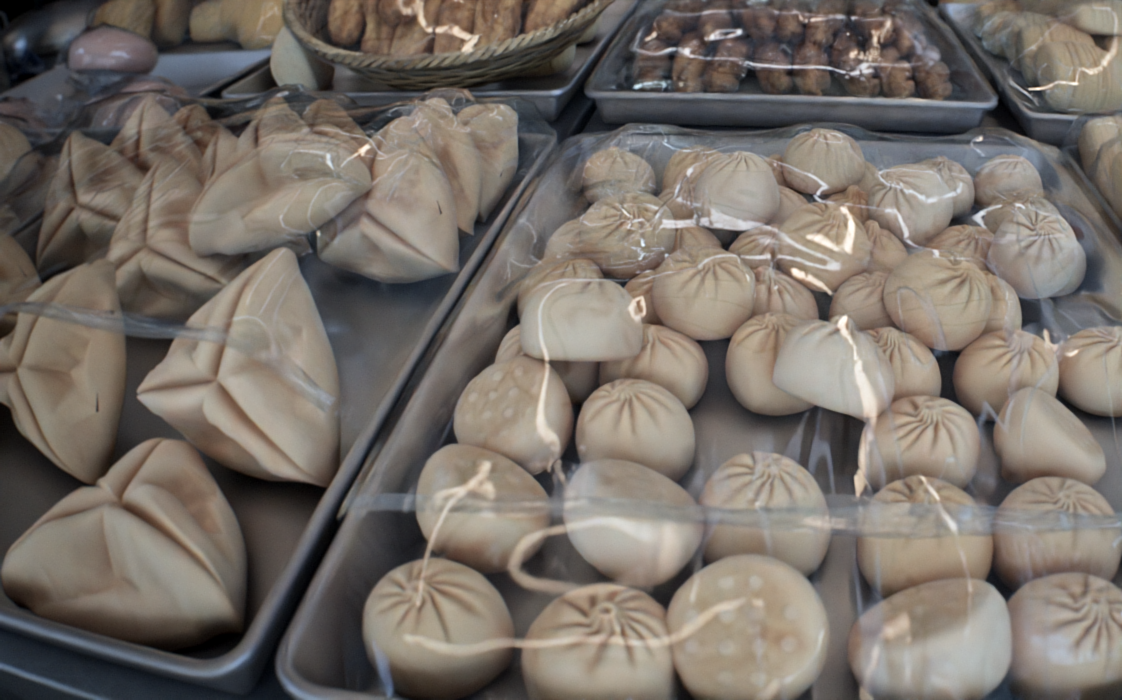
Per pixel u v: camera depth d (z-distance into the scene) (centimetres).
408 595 28.2
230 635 29.7
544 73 101.9
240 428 35.0
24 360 33.9
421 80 81.4
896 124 87.8
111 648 24.2
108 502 29.3
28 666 25.9
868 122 87.6
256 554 34.0
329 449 37.9
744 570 30.2
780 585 29.8
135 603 27.4
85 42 77.9
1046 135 85.7
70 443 34.3
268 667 29.0
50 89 93.1
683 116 87.0
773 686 27.8
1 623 24.0
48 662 26.4
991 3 125.4
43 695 26.0
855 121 87.5
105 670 26.9
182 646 28.1
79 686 25.9
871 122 87.6
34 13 120.6
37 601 26.9
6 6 270.2
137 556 27.9
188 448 34.8
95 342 36.3
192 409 35.2
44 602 26.8
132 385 43.8
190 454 34.4
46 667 26.2
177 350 37.2
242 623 29.3
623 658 27.9
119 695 26.1
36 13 120.5
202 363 35.0
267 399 35.6
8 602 28.2
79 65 78.0
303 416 36.9
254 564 33.5
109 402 36.5
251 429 35.3
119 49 79.9
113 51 79.3
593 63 103.6
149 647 27.4
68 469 34.2
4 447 37.0
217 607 28.3
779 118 87.2
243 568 31.5
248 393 35.2
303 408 37.0
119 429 40.1
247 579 32.6
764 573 30.1
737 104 86.1
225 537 31.3
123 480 30.3
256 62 93.5
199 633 28.2
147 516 29.1
